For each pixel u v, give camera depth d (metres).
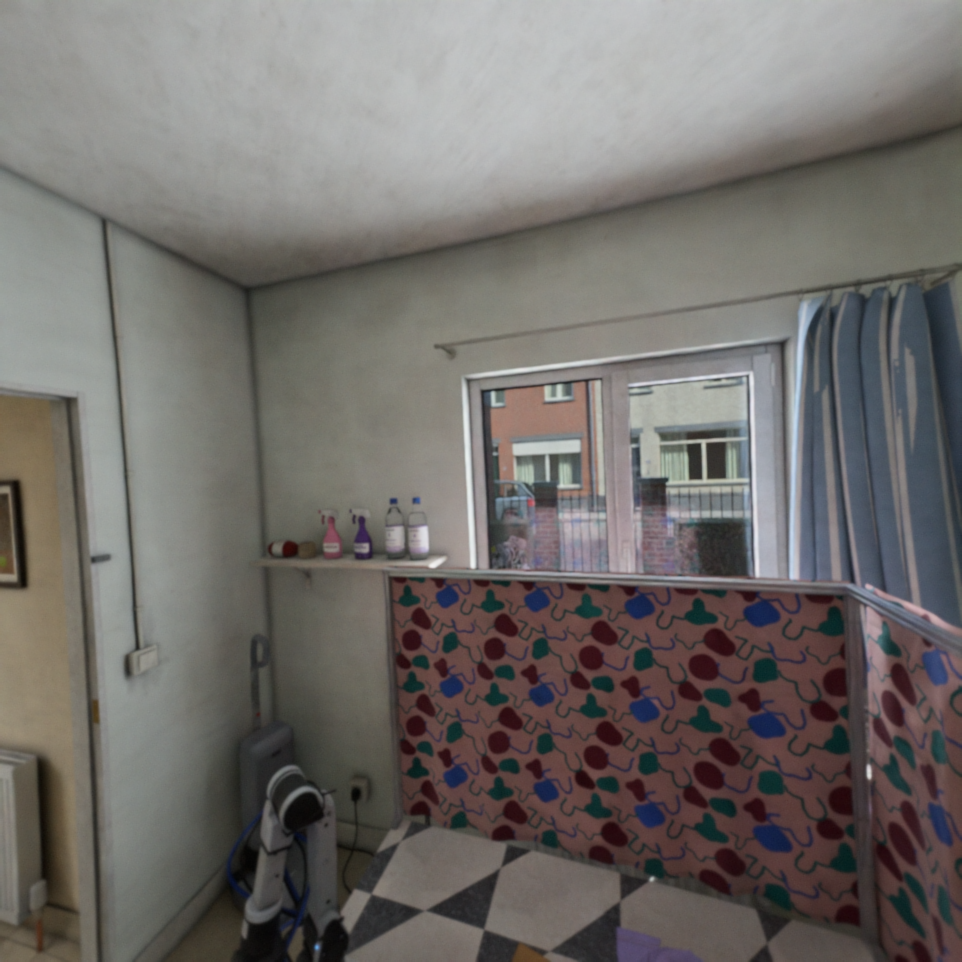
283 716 2.165
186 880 1.737
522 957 0.878
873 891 0.872
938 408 1.269
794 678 0.926
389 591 1.195
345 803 2.074
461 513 1.836
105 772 1.477
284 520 2.116
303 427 2.059
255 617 2.087
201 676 1.812
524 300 1.718
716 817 0.989
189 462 1.791
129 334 1.592
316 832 0.785
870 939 0.878
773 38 0.999
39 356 1.345
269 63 0.991
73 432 1.446
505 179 1.405
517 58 1.003
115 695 1.508
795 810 0.937
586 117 1.178
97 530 1.470
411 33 0.937
